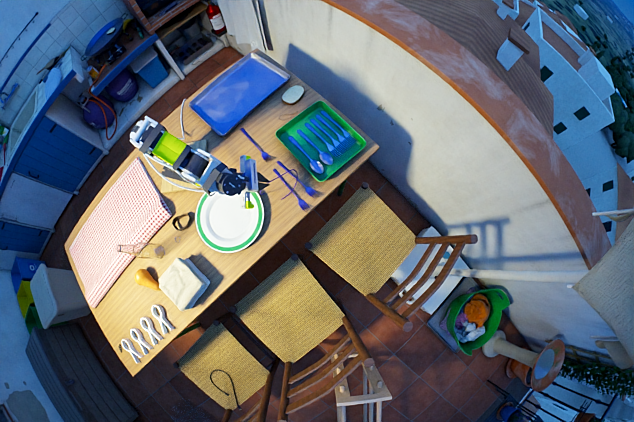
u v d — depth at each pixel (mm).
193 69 1882
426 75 739
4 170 759
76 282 1300
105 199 860
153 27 1200
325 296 1080
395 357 1406
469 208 1092
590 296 261
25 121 947
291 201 864
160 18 1190
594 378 558
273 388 1360
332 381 669
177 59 1842
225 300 1488
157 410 1265
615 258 216
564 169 598
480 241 1192
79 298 1241
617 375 369
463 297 1354
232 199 862
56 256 1511
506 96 651
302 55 1250
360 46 871
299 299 1073
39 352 786
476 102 639
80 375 998
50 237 1549
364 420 1218
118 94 1578
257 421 628
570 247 610
